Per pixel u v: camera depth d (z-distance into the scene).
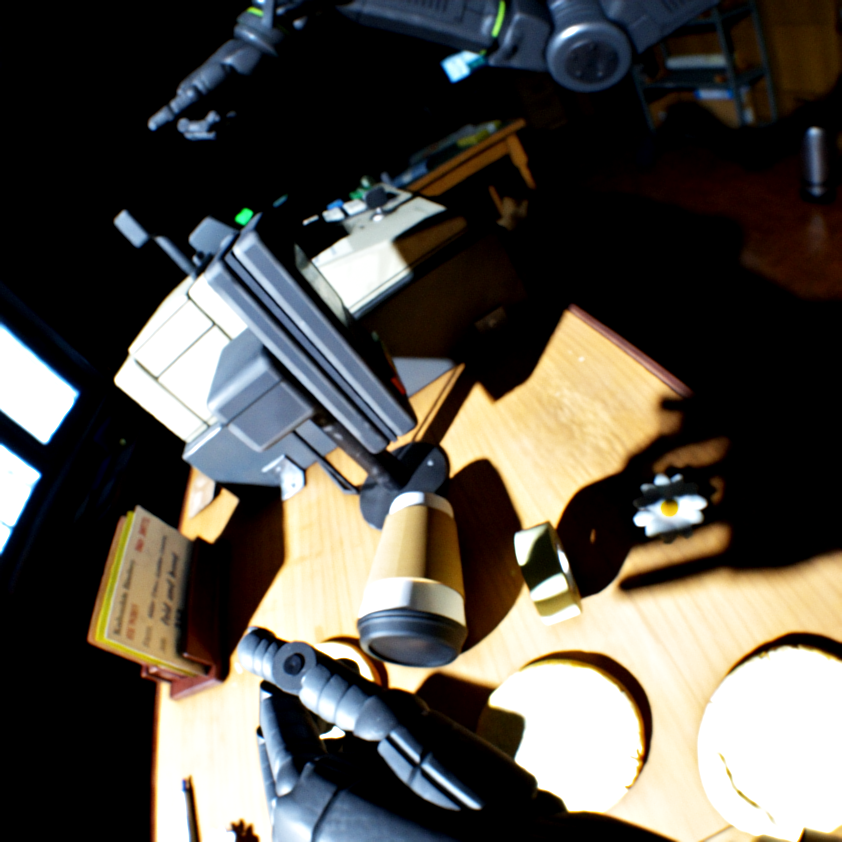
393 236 0.352
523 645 0.224
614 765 0.149
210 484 0.551
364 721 0.079
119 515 1.484
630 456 0.261
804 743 0.106
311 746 0.080
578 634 0.211
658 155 2.314
